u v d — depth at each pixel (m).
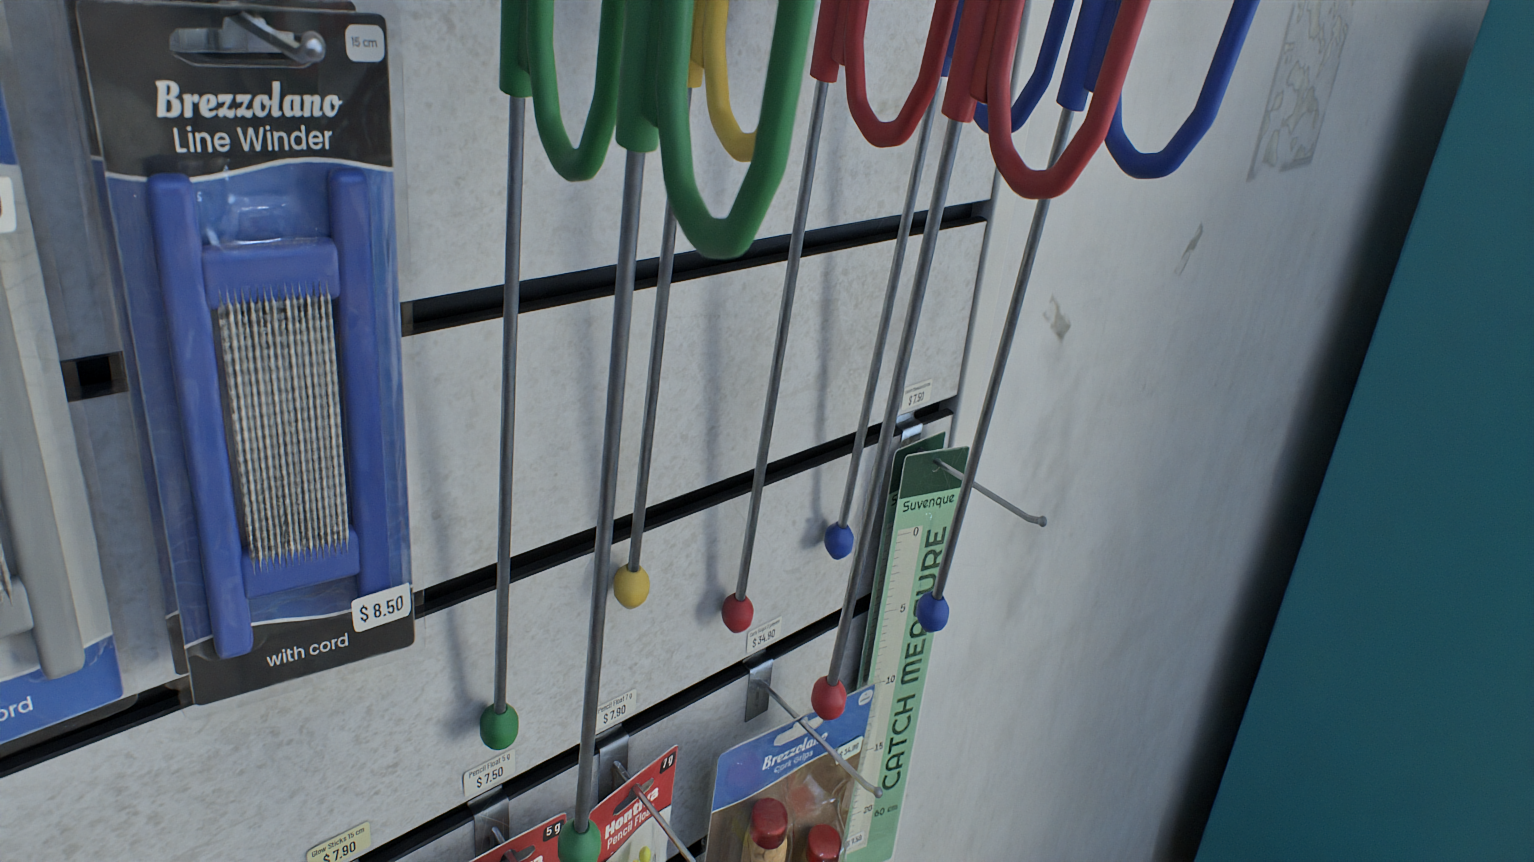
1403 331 1.103
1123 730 1.204
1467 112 1.024
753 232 0.254
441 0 0.352
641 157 0.289
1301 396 1.225
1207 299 0.935
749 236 0.254
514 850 0.527
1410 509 1.129
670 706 0.580
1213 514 1.155
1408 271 1.089
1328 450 1.389
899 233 0.522
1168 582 1.131
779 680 0.639
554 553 0.493
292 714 0.410
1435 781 1.158
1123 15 0.318
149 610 0.357
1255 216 0.944
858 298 0.563
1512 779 1.097
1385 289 1.308
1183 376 0.959
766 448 0.516
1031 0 0.570
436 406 0.406
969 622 0.833
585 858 0.410
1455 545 1.100
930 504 0.641
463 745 0.478
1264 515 1.291
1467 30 1.169
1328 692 1.238
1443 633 1.124
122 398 0.327
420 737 0.459
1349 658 1.210
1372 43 0.991
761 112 0.237
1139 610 1.098
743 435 0.537
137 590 0.351
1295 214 1.010
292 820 0.427
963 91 0.373
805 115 0.488
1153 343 0.889
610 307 0.448
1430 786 1.164
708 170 0.459
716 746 0.618
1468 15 1.153
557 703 0.512
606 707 0.536
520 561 0.480
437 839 0.488
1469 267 1.045
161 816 0.387
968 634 0.839
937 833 0.938
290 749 0.415
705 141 0.452
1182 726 1.370
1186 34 0.744
